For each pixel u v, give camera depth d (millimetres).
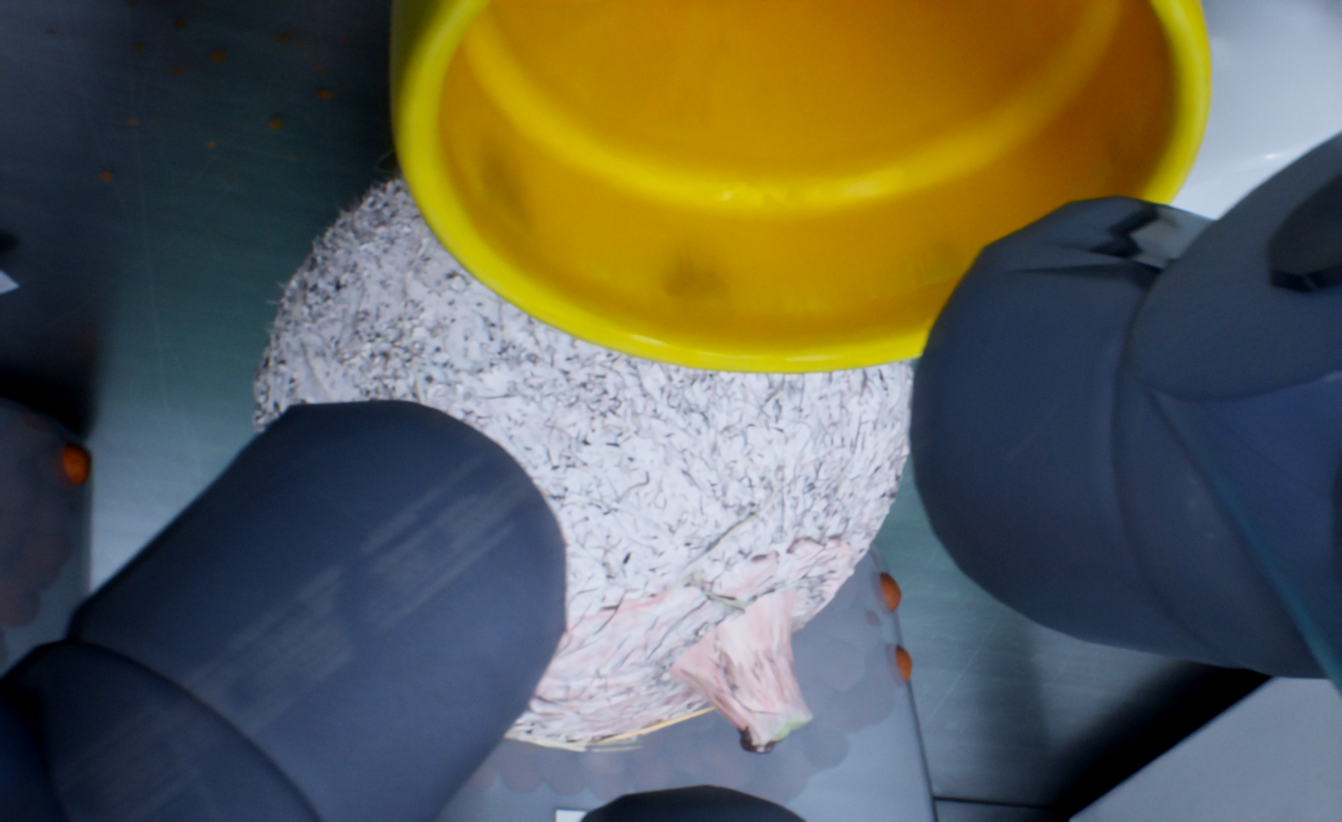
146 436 470
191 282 424
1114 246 81
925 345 85
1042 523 77
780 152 314
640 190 305
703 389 342
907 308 306
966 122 309
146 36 363
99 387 451
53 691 72
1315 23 374
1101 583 76
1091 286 76
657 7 315
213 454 480
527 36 289
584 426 333
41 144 383
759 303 306
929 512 85
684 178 308
